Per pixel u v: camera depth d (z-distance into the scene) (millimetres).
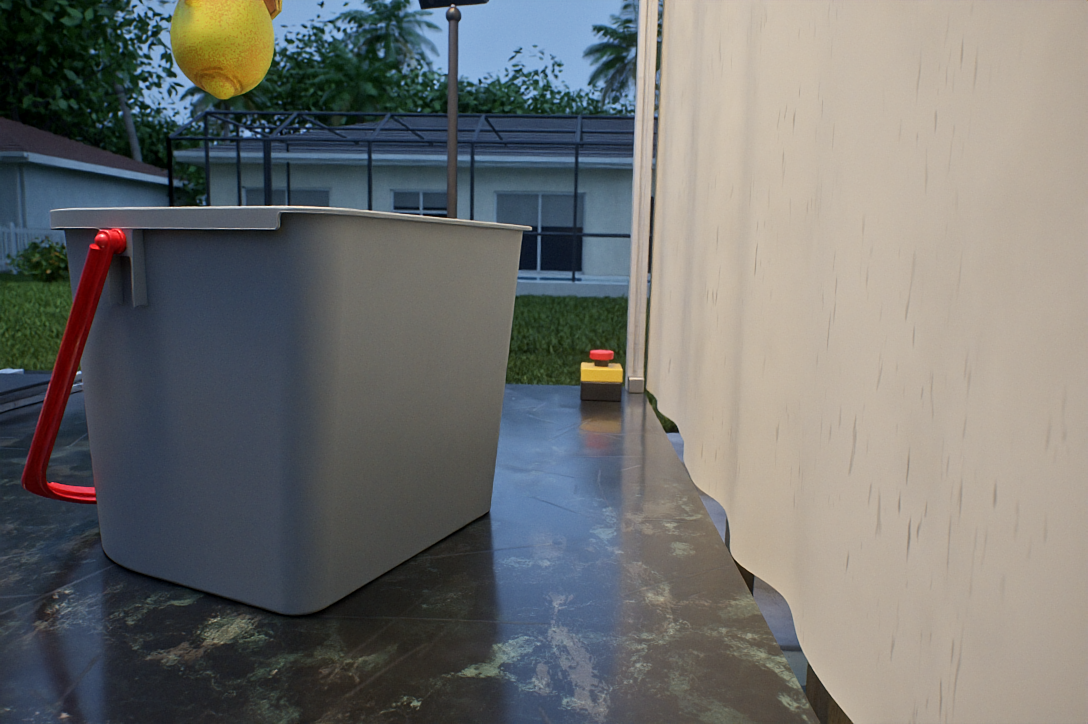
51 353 5079
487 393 668
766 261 568
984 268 275
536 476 833
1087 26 210
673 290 1138
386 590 544
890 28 376
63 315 7555
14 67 13801
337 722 390
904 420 357
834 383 430
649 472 859
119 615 497
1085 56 210
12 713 390
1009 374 245
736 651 470
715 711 407
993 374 259
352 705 405
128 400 535
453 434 627
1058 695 215
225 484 505
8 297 9844
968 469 282
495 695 417
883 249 380
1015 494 238
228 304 480
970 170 298
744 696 422
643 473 854
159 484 534
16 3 13784
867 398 392
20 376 1172
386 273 509
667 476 845
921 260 345
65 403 552
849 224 415
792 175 536
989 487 257
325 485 491
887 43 379
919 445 343
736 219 719
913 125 354
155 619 493
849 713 404
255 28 580
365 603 523
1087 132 209
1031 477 229
